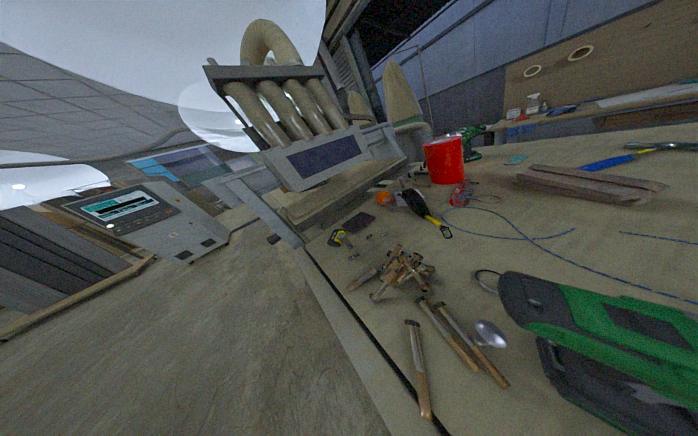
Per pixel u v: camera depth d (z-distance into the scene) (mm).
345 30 2272
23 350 1586
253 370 800
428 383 190
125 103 3193
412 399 190
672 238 245
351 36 2428
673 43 956
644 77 1077
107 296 2119
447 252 350
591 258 254
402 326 250
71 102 2717
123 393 897
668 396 81
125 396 878
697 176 328
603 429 137
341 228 591
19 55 1819
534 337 197
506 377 176
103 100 2917
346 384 650
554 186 414
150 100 3360
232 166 10060
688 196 296
